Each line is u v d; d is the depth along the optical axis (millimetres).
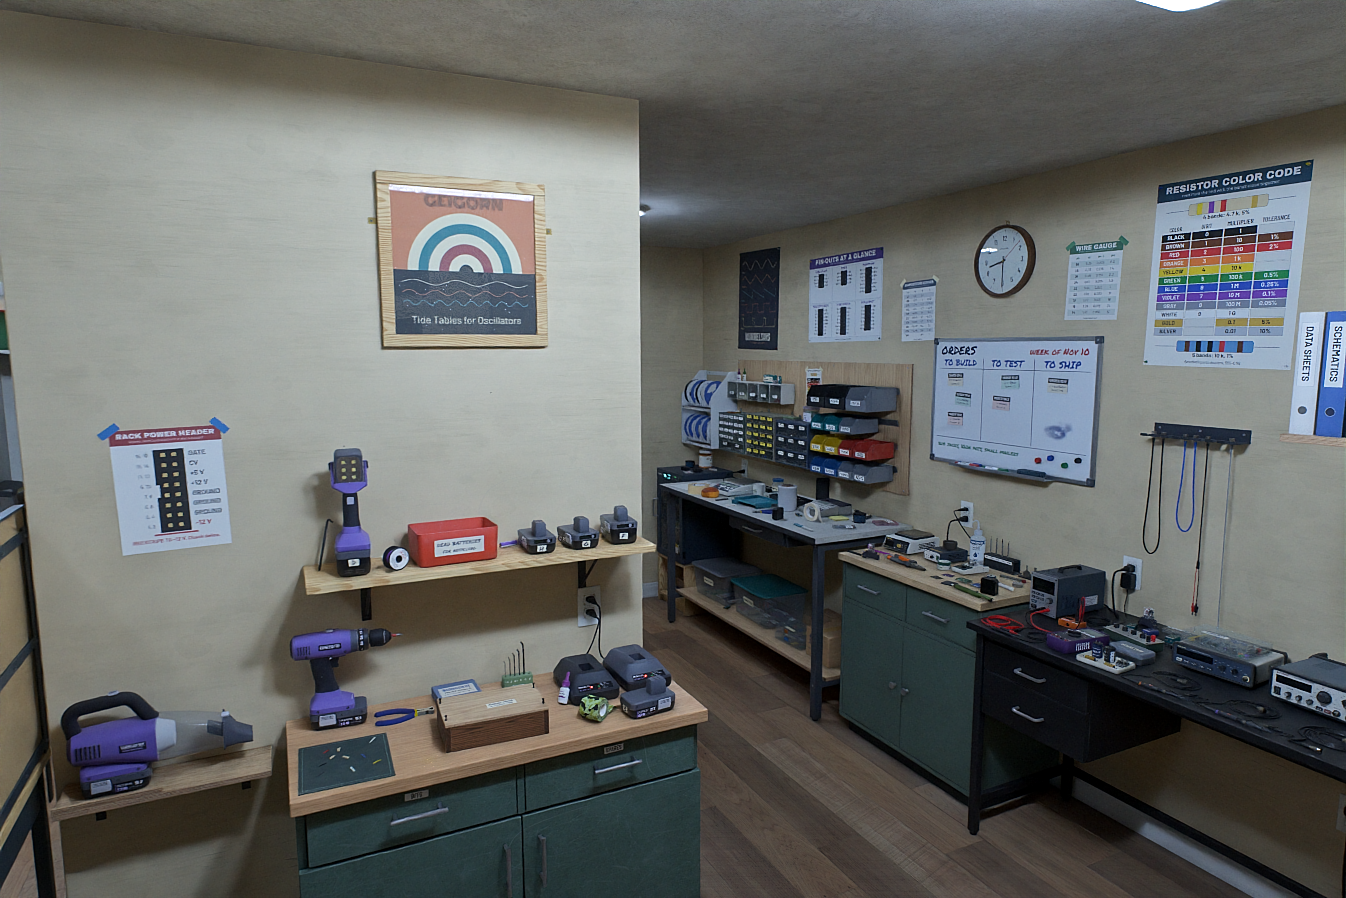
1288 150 2410
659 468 5525
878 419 4080
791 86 2111
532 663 2270
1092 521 3062
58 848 2884
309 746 1858
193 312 1818
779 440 4679
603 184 2204
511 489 2187
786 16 1662
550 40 1788
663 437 5668
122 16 1651
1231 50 1863
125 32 1707
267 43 1800
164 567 1849
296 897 2059
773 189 3504
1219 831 2706
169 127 1759
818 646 3788
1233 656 2336
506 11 1633
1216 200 2598
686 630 5072
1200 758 2749
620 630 2380
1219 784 2697
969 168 3099
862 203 3857
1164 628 2783
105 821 1854
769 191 3549
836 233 4322
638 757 1996
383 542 2055
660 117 2394
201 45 1768
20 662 1697
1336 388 1905
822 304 4466
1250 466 2554
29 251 1678
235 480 1892
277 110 1845
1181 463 2748
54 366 1718
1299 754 1940
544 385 2195
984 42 1808
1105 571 2950
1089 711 2496
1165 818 2798
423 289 2019
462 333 2073
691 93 2167
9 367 4648
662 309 5555
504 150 2078
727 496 4704
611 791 1979
